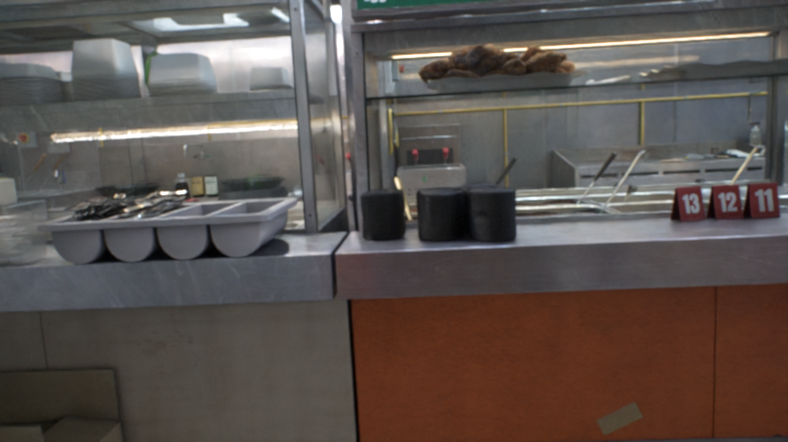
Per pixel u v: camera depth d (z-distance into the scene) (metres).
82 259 1.380
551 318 1.564
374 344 1.600
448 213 1.422
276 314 1.604
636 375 1.573
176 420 1.662
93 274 1.395
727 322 1.541
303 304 1.596
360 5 1.572
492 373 1.594
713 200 1.540
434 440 1.629
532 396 1.596
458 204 1.433
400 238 1.505
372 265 1.356
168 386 1.649
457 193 1.429
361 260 1.356
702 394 1.570
